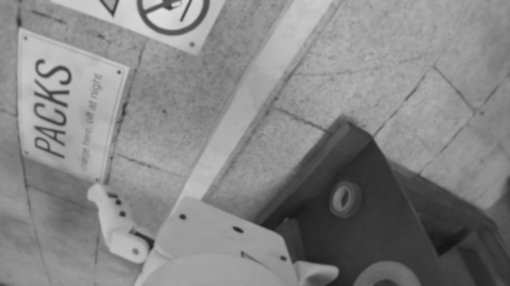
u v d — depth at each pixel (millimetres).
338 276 413
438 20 364
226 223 173
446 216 595
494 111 508
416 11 356
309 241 515
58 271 851
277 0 343
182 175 541
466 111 500
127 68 378
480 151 599
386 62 415
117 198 159
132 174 526
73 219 618
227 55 390
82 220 622
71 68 361
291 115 472
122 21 330
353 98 457
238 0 339
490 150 604
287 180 577
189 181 510
